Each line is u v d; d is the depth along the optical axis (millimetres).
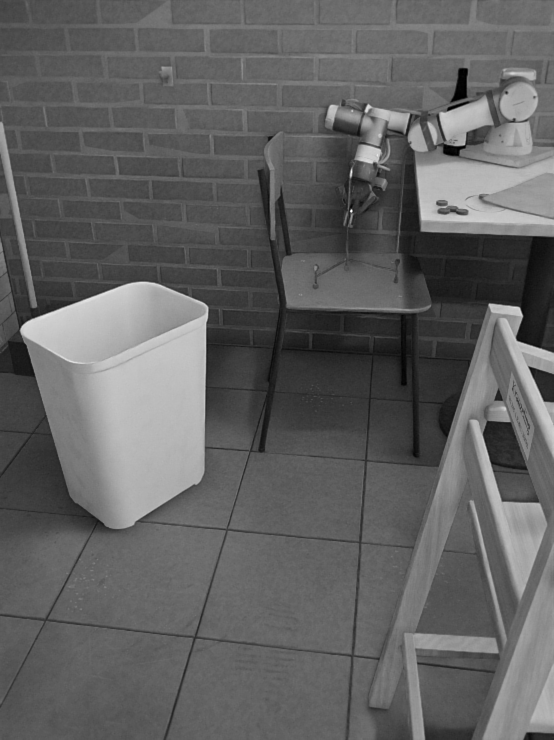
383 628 1544
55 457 2073
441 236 2332
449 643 1269
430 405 2291
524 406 748
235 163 2312
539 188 1739
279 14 2077
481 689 1415
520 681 680
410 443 2117
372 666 1463
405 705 1387
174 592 1635
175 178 2366
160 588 1646
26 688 1426
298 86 2168
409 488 1942
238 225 2415
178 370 1728
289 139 2248
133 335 1943
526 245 2304
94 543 1772
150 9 2123
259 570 1691
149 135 2307
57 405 1688
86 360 1854
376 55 2096
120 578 1673
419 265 2092
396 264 1953
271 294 2522
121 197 2424
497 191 1738
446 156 2030
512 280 2370
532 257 1911
